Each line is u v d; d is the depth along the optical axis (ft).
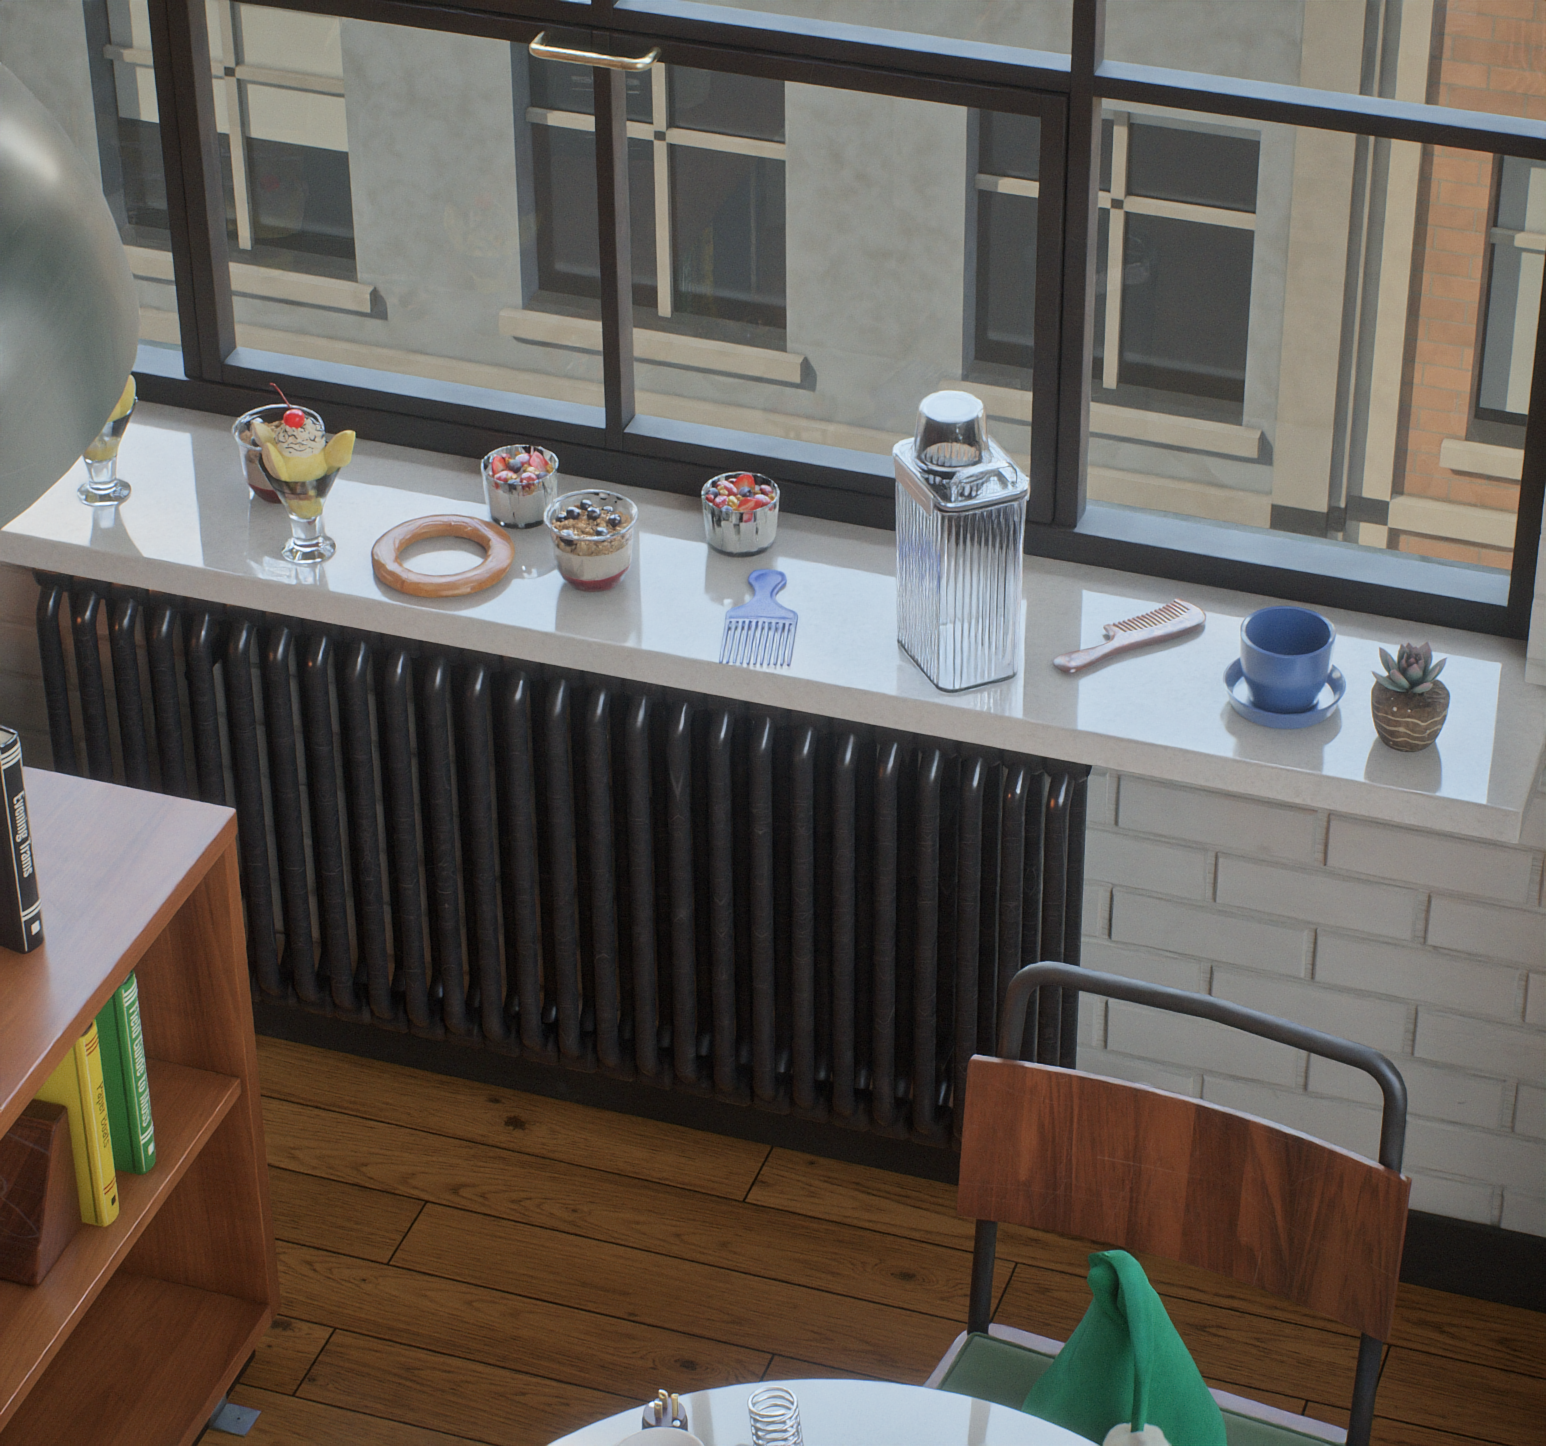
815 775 14.558
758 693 13.801
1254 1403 12.515
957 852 14.570
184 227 14.819
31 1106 13.224
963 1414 11.134
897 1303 15.086
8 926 12.901
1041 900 14.815
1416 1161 14.898
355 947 16.063
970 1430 11.083
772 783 14.650
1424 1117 14.811
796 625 13.966
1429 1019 14.538
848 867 14.421
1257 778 13.330
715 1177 15.669
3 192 4.850
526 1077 16.037
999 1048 12.302
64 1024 12.643
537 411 14.769
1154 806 14.436
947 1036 14.994
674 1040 15.119
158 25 14.393
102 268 4.981
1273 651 13.632
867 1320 15.012
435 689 14.600
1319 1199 12.014
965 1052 14.684
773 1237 15.386
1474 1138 14.758
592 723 14.442
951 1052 14.984
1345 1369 14.789
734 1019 15.593
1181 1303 15.079
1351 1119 14.890
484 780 14.753
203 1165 14.414
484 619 14.024
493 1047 15.534
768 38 13.643
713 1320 15.016
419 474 14.810
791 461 14.484
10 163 4.904
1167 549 14.162
